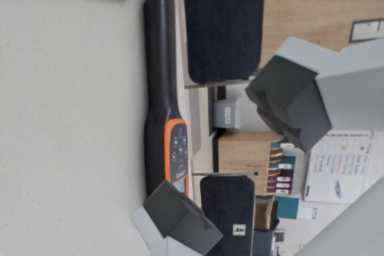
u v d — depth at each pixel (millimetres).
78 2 249
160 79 359
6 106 200
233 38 884
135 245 398
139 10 338
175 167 395
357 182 3574
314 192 3803
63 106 248
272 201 3655
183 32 2365
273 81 71
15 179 213
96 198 305
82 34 258
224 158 3589
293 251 4408
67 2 238
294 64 69
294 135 76
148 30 344
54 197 250
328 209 3885
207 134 3340
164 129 362
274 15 2943
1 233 208
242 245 1358
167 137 364
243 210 1267
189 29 891
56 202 253
